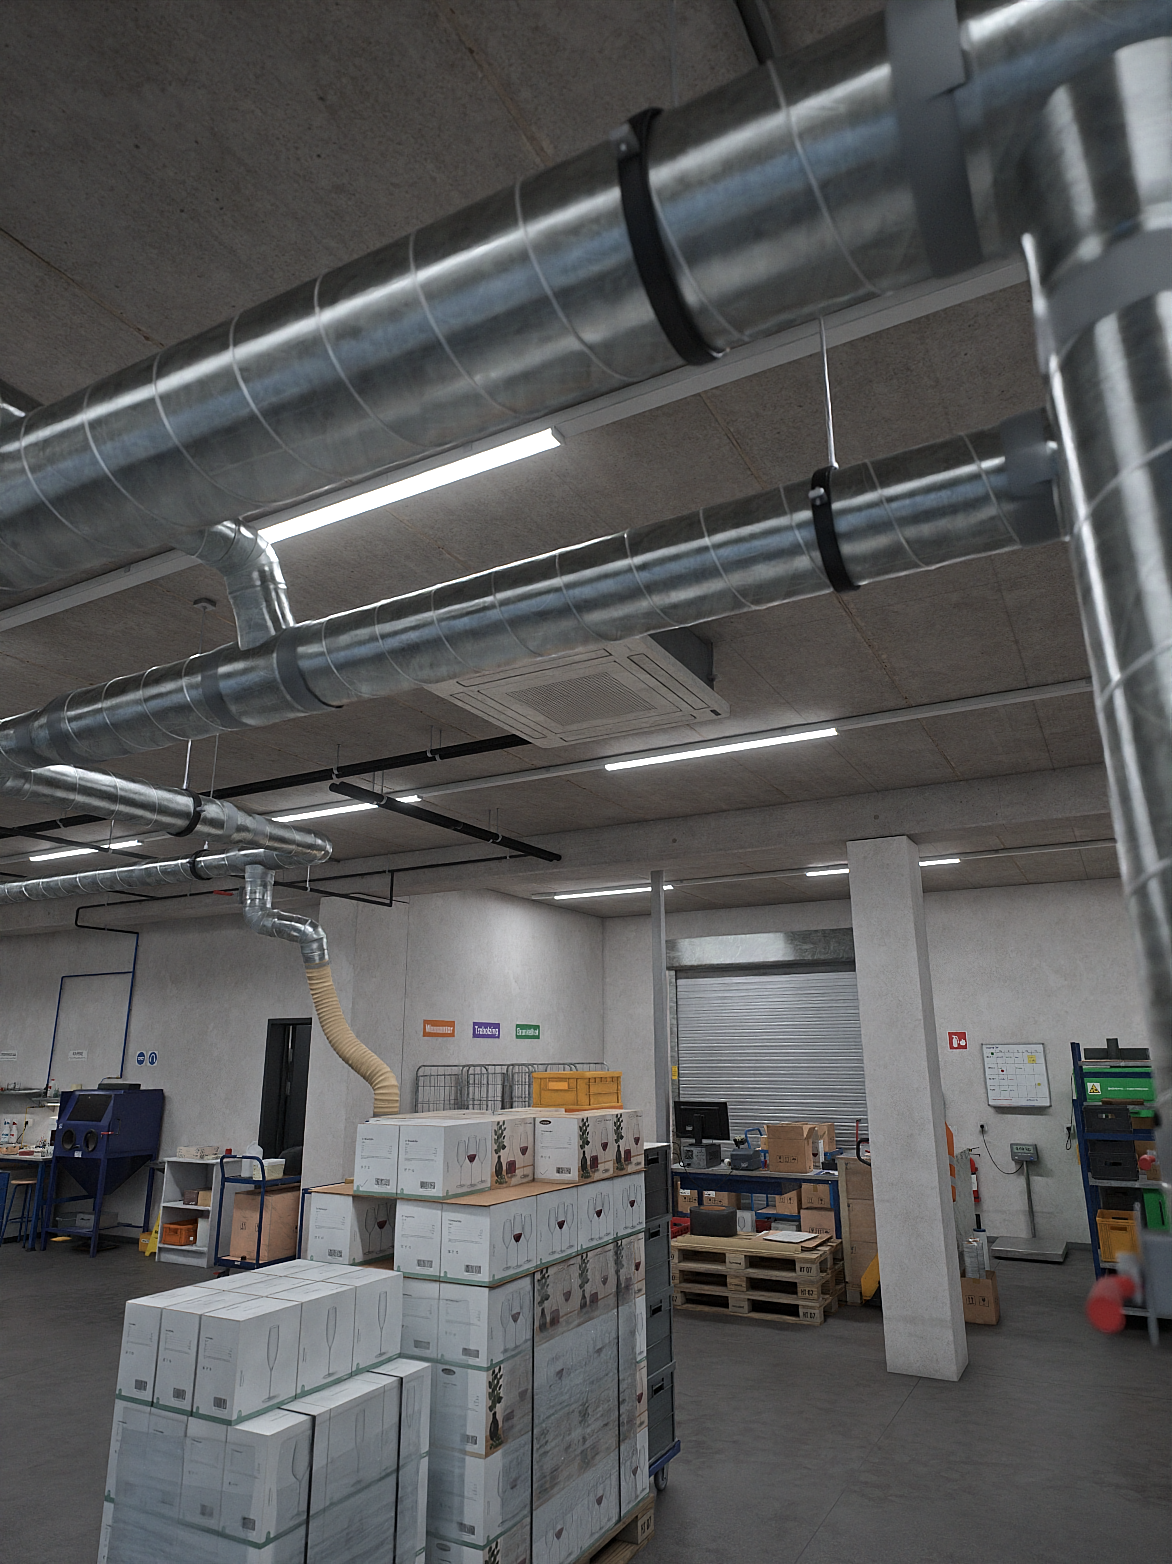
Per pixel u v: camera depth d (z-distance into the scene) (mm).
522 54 1735
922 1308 5779
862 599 3824
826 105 928
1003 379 2580
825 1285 7111
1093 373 797
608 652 3573
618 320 1089
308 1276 3127
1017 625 4065
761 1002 11350
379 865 8607
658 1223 4429
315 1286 2988
